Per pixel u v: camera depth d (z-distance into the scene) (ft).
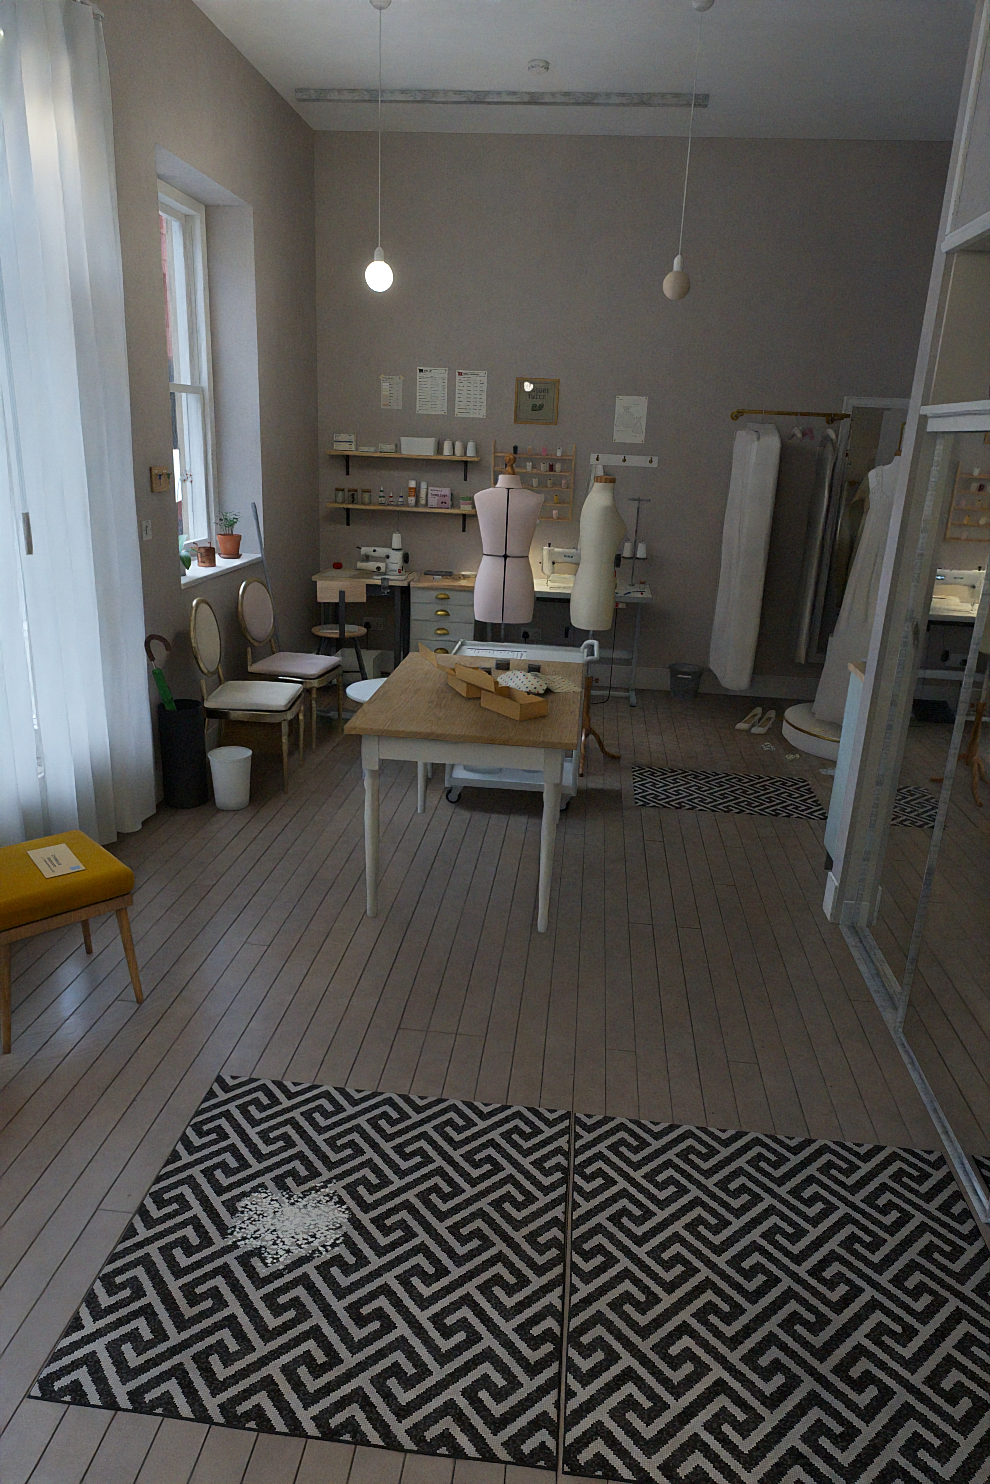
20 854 9.499
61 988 9.953
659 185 19.700
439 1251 6.947
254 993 10.015
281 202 18.455
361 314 21.059
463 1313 6.467
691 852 13.924
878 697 11.116
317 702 20.606
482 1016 9.793
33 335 10.586
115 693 12.822
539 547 22.194
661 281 20.237
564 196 19.943
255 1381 5.947
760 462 19.027
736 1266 6.931
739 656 20.244
